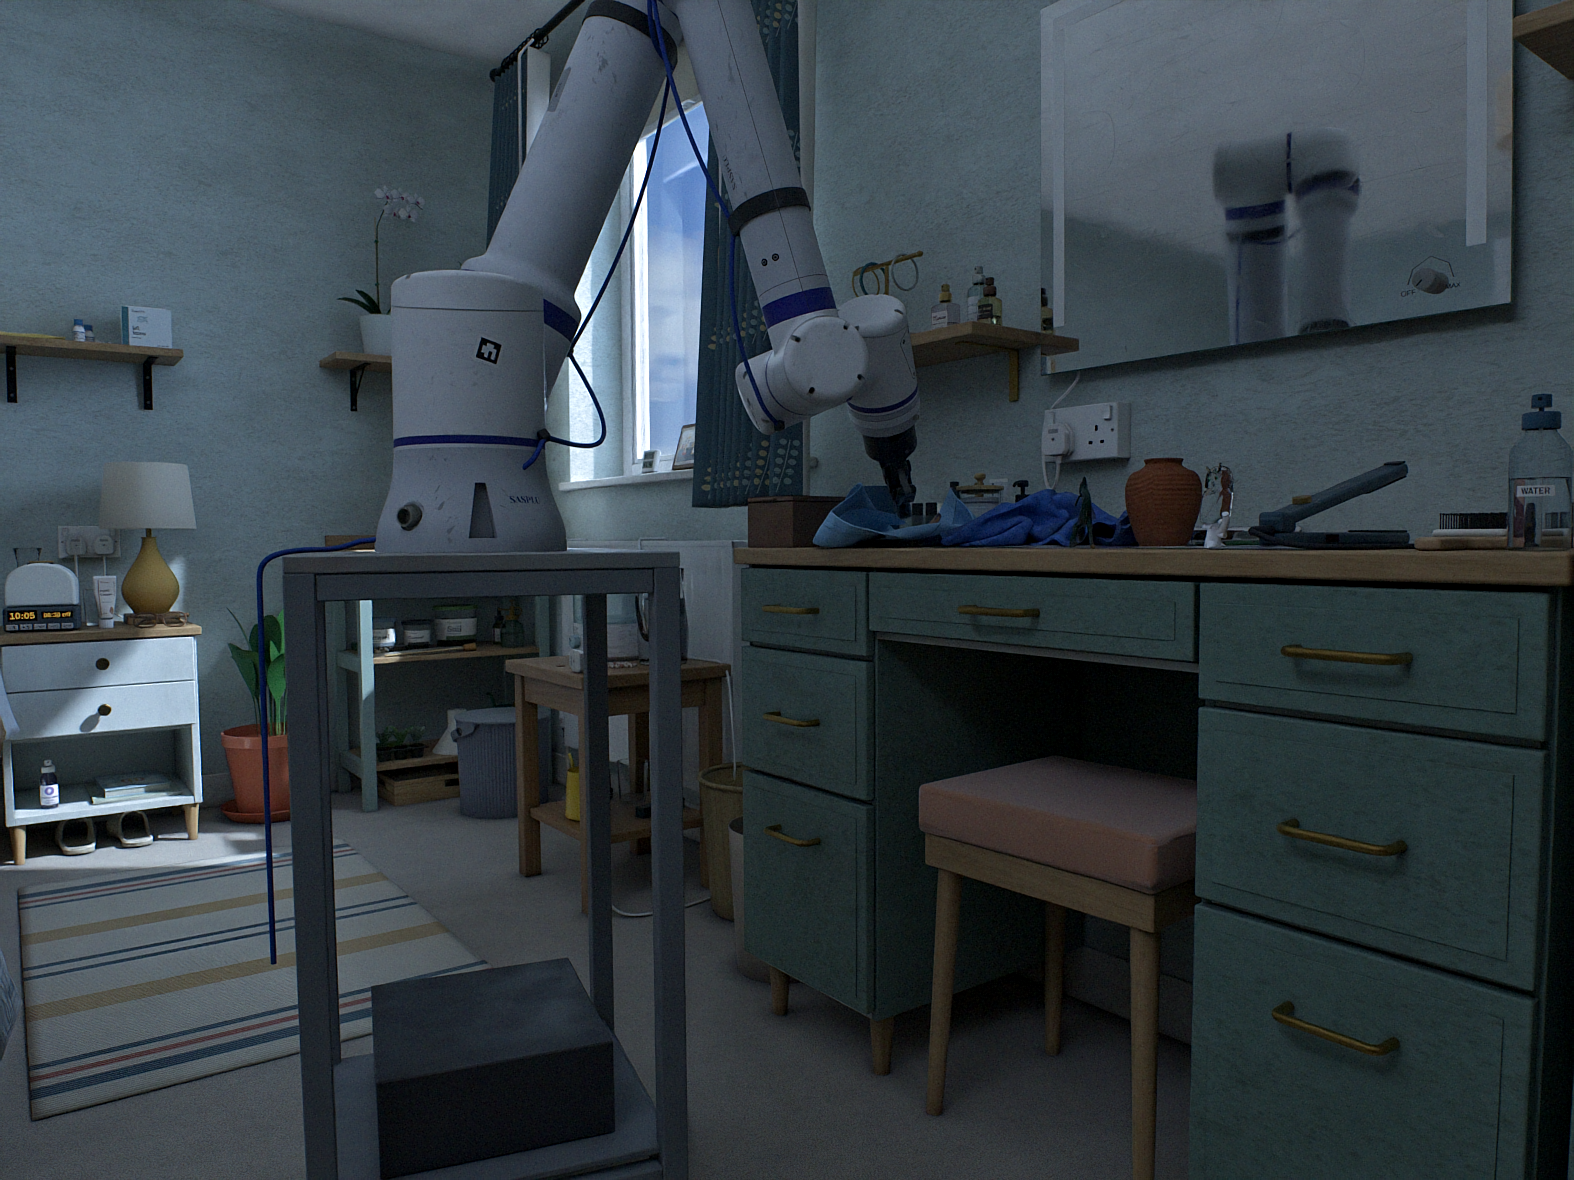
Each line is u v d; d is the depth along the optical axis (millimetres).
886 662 1490
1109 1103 1459
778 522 1646
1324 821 964
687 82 2839
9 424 2809
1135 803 1303
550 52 3317
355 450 3346
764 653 1663
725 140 1226
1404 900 910
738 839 1878
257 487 3181
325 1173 965
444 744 3264
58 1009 1747
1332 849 959
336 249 3288
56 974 1891
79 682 2587
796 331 1214
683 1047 1092
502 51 3459
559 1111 1101
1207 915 1064
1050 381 1805
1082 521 1241
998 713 1630
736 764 2356
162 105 2990
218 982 1863
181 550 3067
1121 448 1669
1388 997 923
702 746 2376
